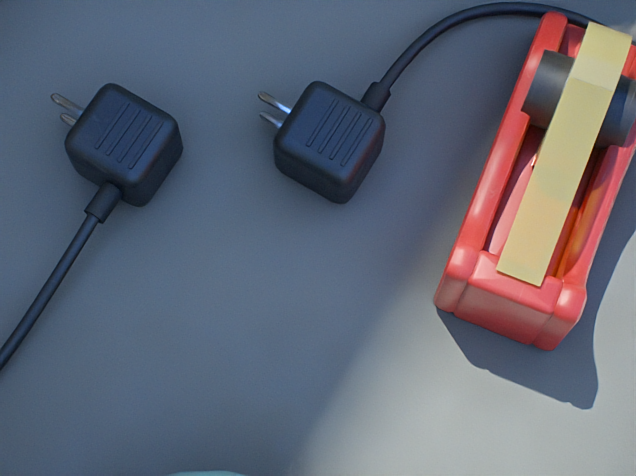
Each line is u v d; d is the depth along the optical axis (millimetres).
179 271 554
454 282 501
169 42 590
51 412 534
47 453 528
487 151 572
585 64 506
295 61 587
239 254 556
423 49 589
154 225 561
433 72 585
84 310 548
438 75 584
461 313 535
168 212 563
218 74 585
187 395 536
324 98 541
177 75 585
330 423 532
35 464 527
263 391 536
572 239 526
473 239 515
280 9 596
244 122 577
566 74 523
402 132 575
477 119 577
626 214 562
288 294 550
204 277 553
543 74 523
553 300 492
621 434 530
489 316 523
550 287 494
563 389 536
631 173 568
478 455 527
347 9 596
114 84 547
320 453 528
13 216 562
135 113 539
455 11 595
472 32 591
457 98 580
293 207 563
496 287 494
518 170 545
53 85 583
